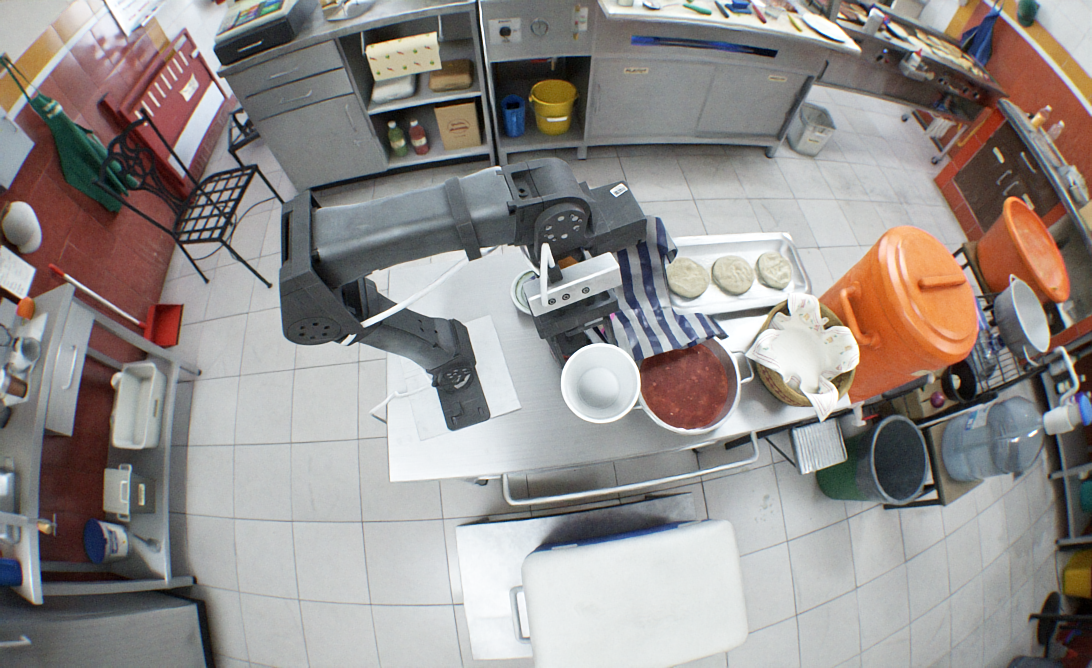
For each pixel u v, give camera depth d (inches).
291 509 54.85
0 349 26.54
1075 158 43.57
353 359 64.53
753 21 46.42
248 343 65.48
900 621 45.40
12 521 17.11
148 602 35.75
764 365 25.82
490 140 73.40
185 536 51.18
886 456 50.13
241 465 57.00
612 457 26.47
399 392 28.04
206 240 54.31
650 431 27.08
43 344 28.17
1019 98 56.38
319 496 55.90
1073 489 43.14
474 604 35.73
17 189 28.31
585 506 56.30
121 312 56.00
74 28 30.48
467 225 12.91
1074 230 49.58
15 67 19.58
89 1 31.18
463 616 49.94
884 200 80.40
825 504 55.05
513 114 69.30
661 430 27.10
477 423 26.76
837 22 50.05
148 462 48.53
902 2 78.19
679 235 73.86
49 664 12.74
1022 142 51.17
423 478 25.83
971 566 47.07
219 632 45.16
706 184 79.02
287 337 13.76
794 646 46.32
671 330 27.93
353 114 60.71
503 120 72.98
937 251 26.07
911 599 46.73
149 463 48.49
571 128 77.21
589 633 25.96
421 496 56.58
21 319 27.80
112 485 40.20
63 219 40.42
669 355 28.70
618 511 39.46
